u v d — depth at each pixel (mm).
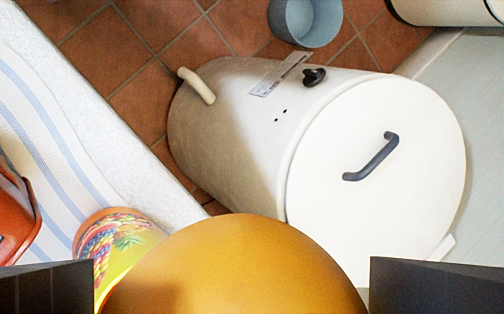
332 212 819
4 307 69
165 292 78
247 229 86
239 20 1375
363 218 843
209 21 1347
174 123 1259
